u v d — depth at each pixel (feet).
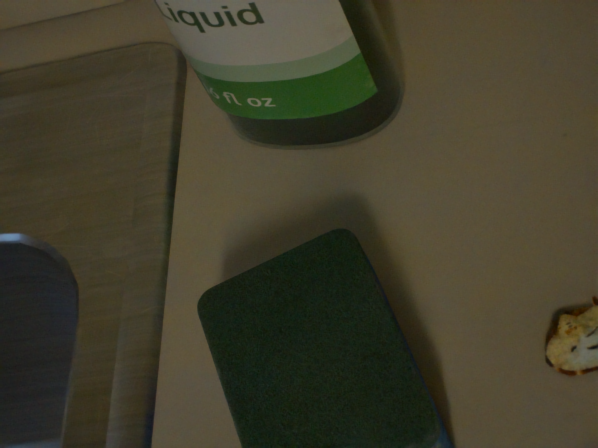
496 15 1.832
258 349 1.529
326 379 1.477
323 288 1.546
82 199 1.887
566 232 1.603
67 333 2.087
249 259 1.740
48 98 2.028
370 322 1.500
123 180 1.881
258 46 1.627
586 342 1.493
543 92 1.732
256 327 1.547
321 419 1.452
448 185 1.700
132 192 1.863
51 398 2.256
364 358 1.476
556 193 1.639
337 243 1.575
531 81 1.748
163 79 1.960
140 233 1.809
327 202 1.749
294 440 1.448
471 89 1.774
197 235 1.791
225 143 1.867
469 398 1.524
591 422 1.459
